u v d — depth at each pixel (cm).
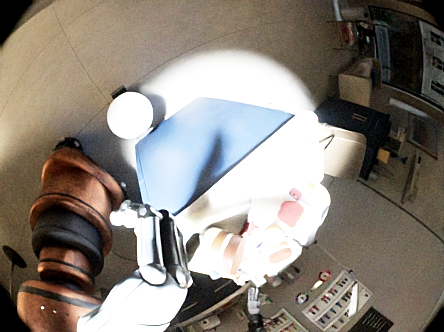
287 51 108.9
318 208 49.0
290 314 80.1
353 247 93.9
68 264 22.1
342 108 144.6
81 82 49.6
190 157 43.9
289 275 100.9
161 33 60.6
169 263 7.7
